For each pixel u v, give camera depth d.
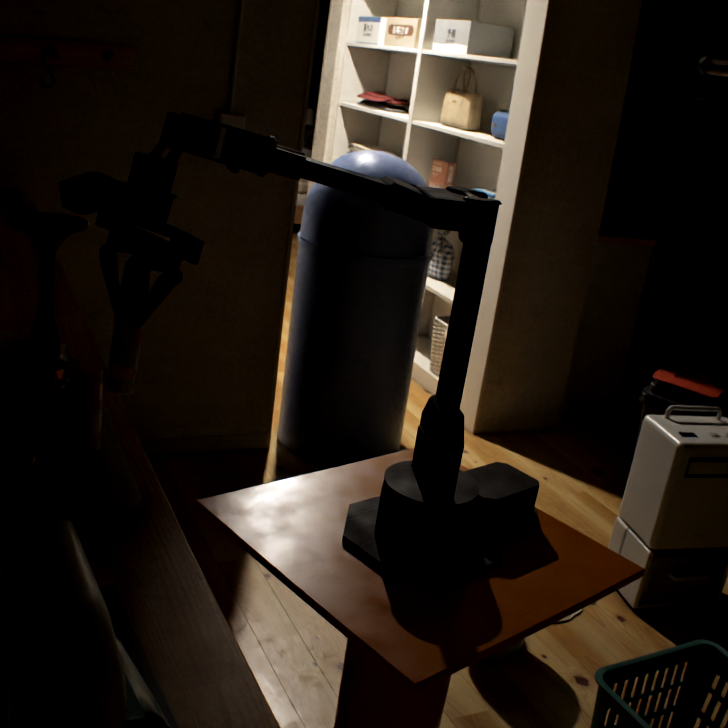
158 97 2.592
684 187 5.916
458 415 1.076
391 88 4.733
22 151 2.483
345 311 2.923
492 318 3.392
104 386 1.305
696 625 2.413
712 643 1.870
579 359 3.810
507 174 3.272
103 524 0.926
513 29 3.651
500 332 3.428
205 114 2.669
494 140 3.471
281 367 3.977
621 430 3.791
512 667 2.151
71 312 1.612
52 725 0.547
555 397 3.666
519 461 3.348
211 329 2.930
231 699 0.714
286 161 0.940
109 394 1.280
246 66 2.667
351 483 1.281
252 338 3.004
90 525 0.920
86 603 0.565
